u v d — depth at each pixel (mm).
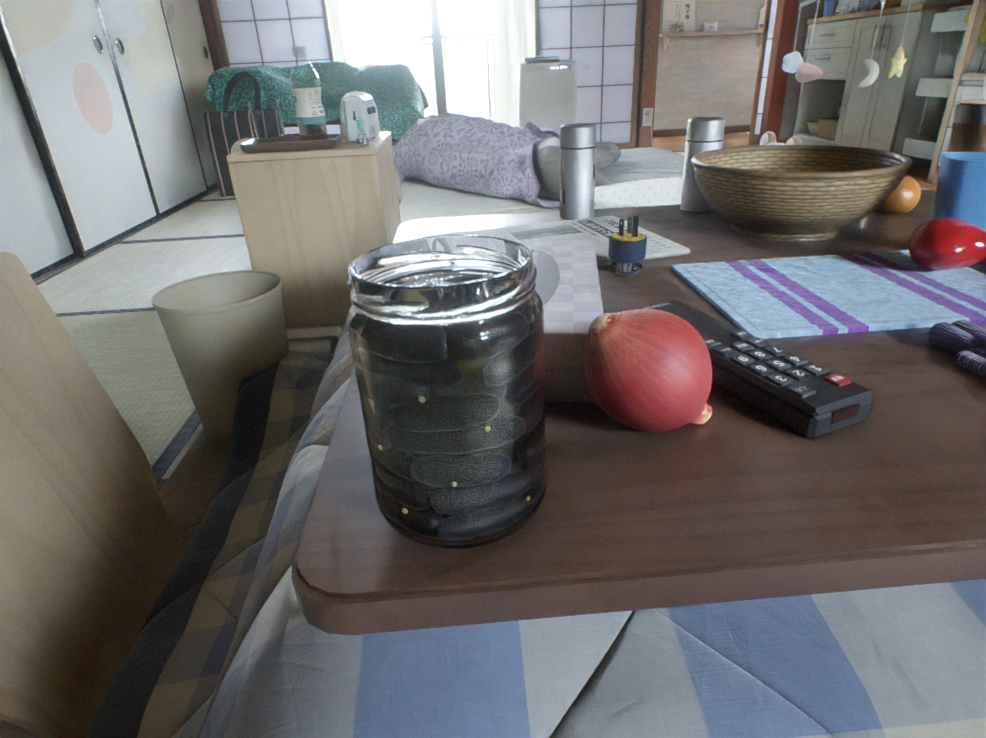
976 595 292
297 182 1440
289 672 282
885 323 496
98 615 710
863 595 292
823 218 689
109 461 793
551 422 389
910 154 3394
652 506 312
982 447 345
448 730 247
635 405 338
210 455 1135
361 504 323
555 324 402
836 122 4034
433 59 5054
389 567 281
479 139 2954
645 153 3292
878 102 3594
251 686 291
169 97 3360
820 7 4234
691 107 5359
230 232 2812
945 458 337
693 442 362
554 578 273
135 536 804
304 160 1419
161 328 1754
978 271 611
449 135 2974
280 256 1513
